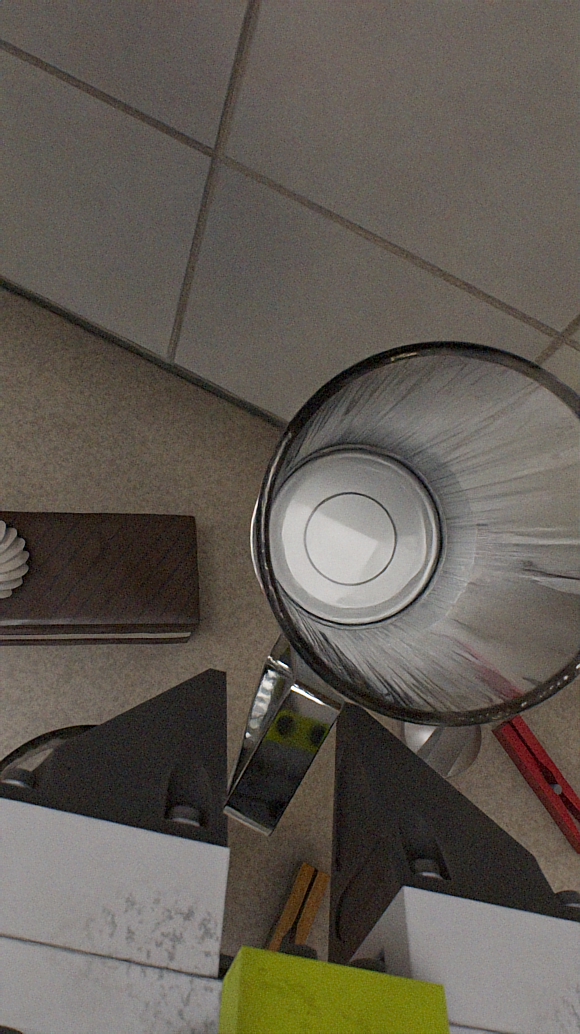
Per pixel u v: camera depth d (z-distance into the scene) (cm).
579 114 23.9
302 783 38.1
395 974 12.3
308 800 37.9
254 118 28.7
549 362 33.1
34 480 40.4
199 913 11.6
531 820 40.2
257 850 36.6
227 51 26.8
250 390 43.7
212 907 11.7
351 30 24.6
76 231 38.1
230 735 38.1
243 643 39.9
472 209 28.3
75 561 35.2
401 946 12.4
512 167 26.3
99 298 42.0
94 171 34.2
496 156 26.2
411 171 28.0
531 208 27.3
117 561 35.7
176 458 42.7
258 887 36.0
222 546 41.5
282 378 41.5
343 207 30.5
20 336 43.2
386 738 18.1
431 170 27.6
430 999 10.4
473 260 30.2
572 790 40.2
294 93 27.2
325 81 26.4
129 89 29.8
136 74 29.1
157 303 40.4
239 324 39.2
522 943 12.7
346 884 15.6
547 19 22.1
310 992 10.0
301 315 36.8
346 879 15.7
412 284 32.5
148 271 38.5
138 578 35.6
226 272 36.3
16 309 43.7
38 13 28.5
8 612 33.7
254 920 35.4
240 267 35.7
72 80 30.5
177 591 35.8
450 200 28.4
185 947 11.1
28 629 34.2
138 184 33.8
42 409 41.9
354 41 24.8
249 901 35.7
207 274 37.0
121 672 38.0
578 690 43.4
